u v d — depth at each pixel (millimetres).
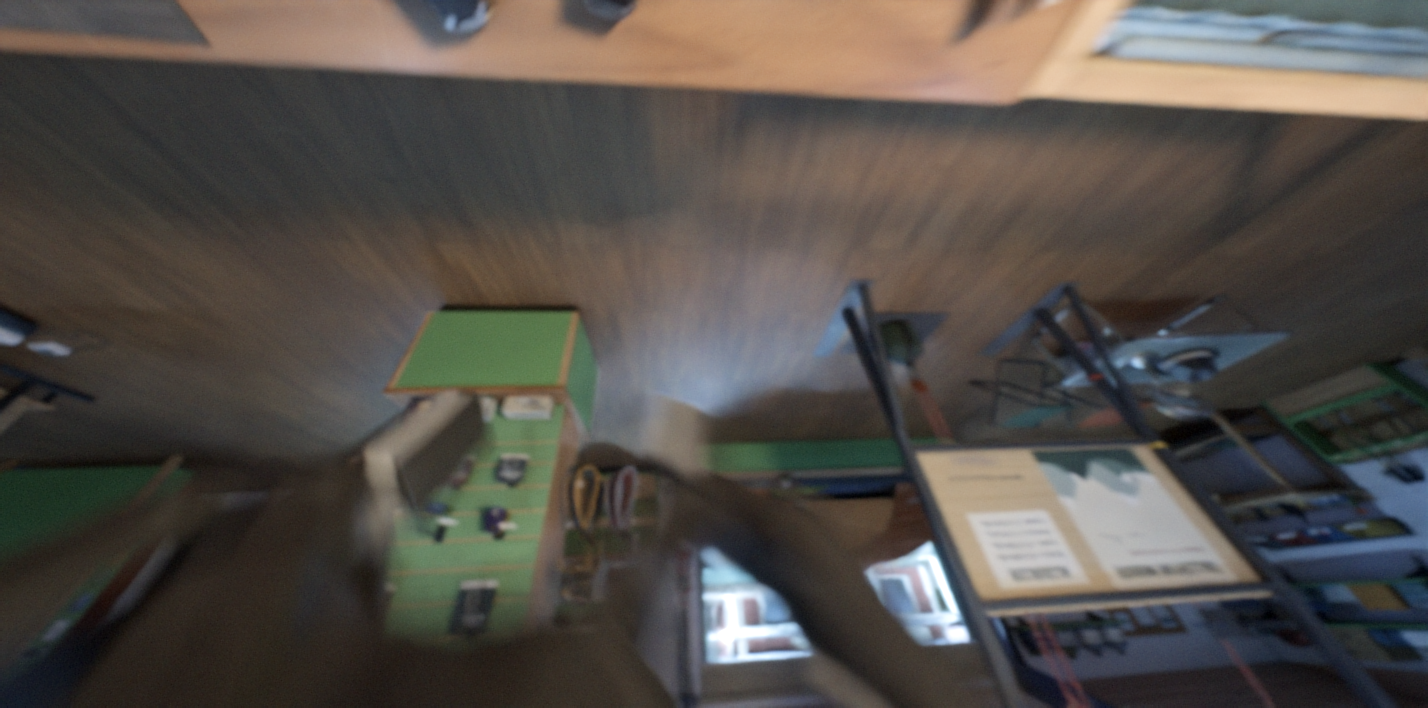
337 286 1776
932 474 1552
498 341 1769
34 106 1131
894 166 1442
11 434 2759
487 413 1577
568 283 1843
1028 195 1581
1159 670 3545
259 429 2913
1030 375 2900
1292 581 3576
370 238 1572
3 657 54
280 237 1544
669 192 1478
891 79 447
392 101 1173
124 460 3241
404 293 1836
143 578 3489
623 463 4017
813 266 1843
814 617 64
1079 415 3629
